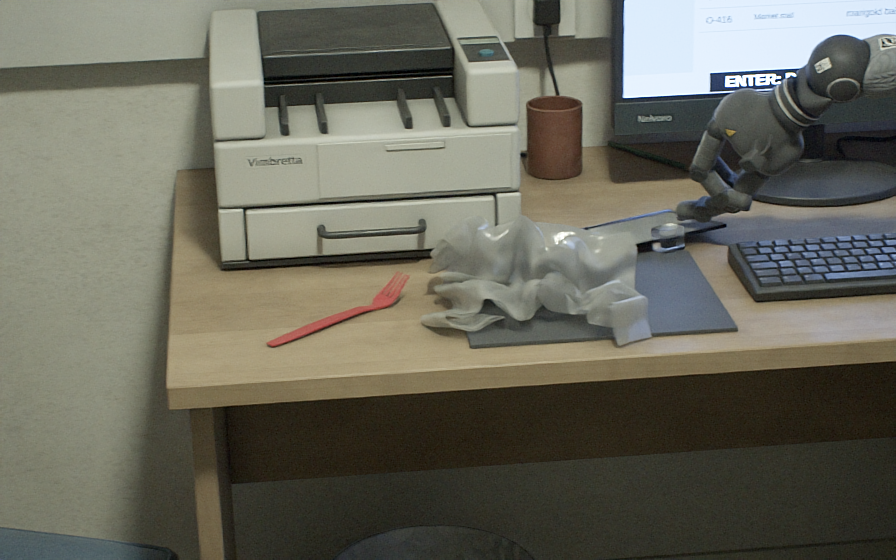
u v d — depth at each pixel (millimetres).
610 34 2731
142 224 2797
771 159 2307
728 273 2335
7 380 2858
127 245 2806
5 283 2806
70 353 2854
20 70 2701
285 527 2990
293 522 2989
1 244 2785
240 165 2334
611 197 2600
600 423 2857
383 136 2342
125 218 2791
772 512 3072
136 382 2881
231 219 2356
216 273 2376
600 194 2613
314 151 2338
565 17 2706
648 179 2666
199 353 2151
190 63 2723
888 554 3107
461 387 2107
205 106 2746
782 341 2142
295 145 2333
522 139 2813
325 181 2351
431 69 2476
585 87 2796
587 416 2851
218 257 2427
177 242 2481
